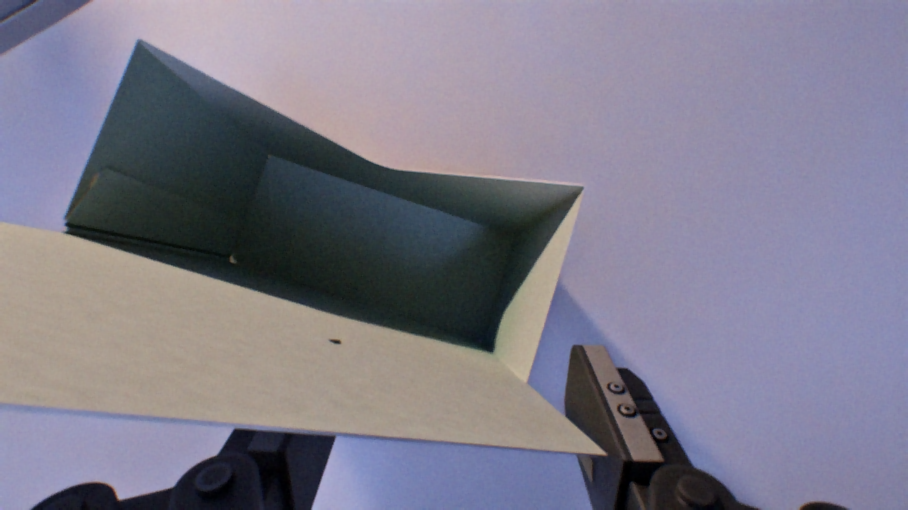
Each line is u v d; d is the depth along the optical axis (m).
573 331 0.280
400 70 0.289
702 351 0.283
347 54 0.289
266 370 0.065
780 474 0.278
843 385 0.285
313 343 0.097
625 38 0.298
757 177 0.294
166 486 0.262
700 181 0.292
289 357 0.077
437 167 0.285
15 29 0.425
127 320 0.067
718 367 0.282
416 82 0.289
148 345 0.059
